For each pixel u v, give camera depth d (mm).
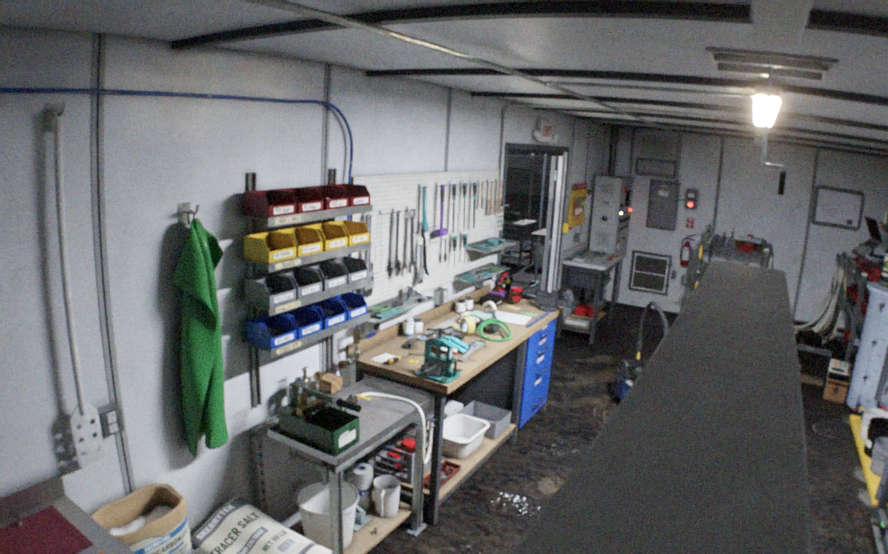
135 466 2113
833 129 3606
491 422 4159
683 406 127
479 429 3859
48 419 1762
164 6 1392
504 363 4156
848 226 6360
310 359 3000
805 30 1178
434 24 1677
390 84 3215
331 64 2762
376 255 3329
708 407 127
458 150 4019
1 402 1600
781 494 91
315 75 2685
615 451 107
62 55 1613
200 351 2204
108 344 1956
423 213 3615
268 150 2516
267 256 2373
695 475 98
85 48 1679
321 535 2684
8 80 1472
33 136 1586
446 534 3140
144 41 1871
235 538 2279
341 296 3086
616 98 3555
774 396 133
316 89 2709
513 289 4501
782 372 149
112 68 1786
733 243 6352
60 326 1775
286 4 1246
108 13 1420
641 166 7561
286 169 2635
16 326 1629
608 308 7927
